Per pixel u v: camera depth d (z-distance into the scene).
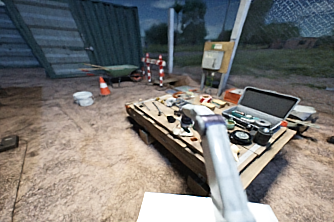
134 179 1.100
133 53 5.013
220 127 0.301
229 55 2.250
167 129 0.985
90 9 3.754
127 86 3.413
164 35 46.041
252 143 0.837
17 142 1.463
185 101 1.366
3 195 1.007
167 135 0.977
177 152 1.061
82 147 1.424
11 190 1.038
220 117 0.318
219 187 0.261
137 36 4.802
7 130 1.696
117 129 1.725
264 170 1.200
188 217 0.559
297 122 1.469
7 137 1.496
